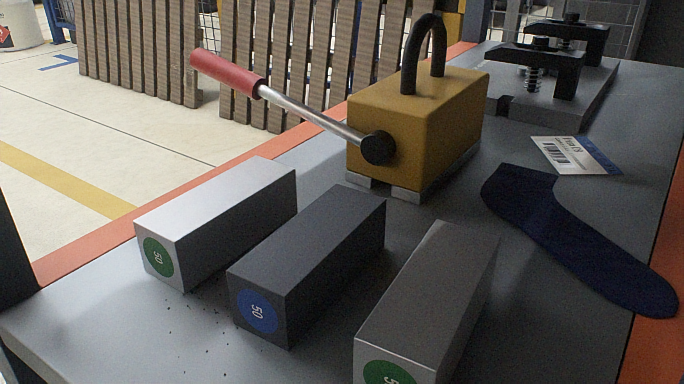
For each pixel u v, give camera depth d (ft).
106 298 1.282
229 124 6.275
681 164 1.901
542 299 1.271
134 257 1.427
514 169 1.850
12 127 6.228
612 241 1.481
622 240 1.485
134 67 7.195
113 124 6.293
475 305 1.117
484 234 1.232
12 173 5.196
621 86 2.664
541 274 1.355
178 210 1.333
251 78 1.786
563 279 1.337
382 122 1.602
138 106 6.825
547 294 1.287
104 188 4.921
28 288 1.291
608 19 6.598
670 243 1.474
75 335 1.175
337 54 5.240
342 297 1.281
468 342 1.151
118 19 7.141
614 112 2.350
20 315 1.232
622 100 2.485
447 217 1.595
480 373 1.077
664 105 2.424
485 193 1.701
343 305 1.256
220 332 1.181
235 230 1.386
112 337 1.169
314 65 5.436
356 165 1.741
